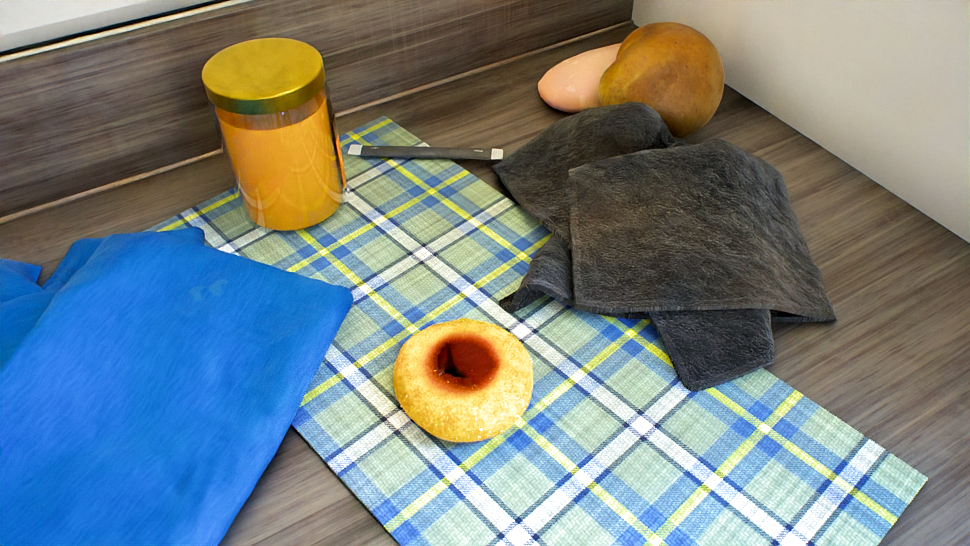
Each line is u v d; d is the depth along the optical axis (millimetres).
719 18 631
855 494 381
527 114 620
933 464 396
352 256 502
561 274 468
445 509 376
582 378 432
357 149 574
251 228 521
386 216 529
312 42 571
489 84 652
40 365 395
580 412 416
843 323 463
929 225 525
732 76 642
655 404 419
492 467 393
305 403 421
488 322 461
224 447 390
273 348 431
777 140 595
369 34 591
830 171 567
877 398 425
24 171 519
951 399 424
